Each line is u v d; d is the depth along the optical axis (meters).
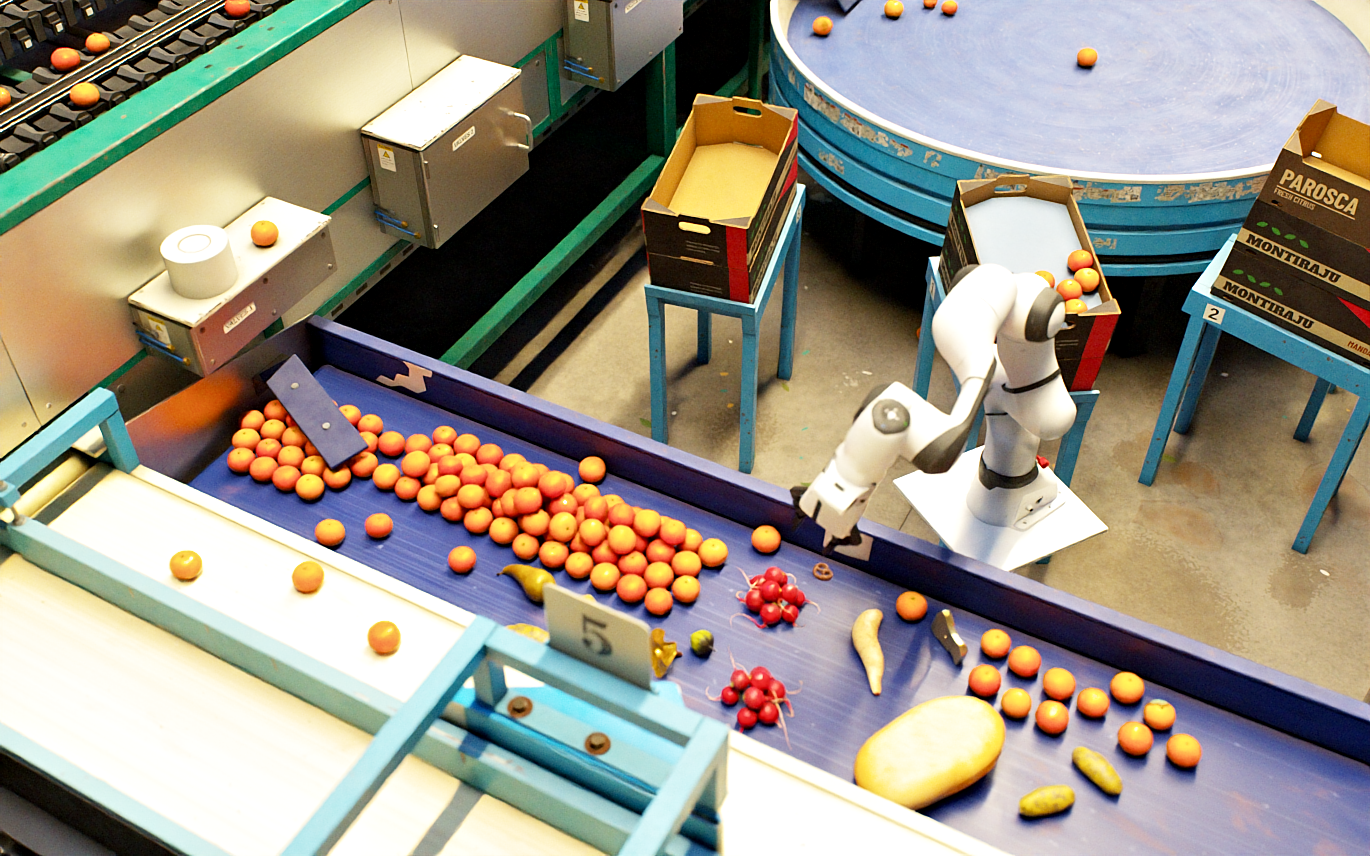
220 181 2.777
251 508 2.756
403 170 3.136
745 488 2.639
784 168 3.770
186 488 2.636
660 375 4.026
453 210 3.264
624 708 1.851
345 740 2.197
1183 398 4.218
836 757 2.306
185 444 2.813
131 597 2.342
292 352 3.033
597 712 2.043
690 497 2.744
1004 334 2.575
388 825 2.081
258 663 2.245
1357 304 3.402
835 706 2.384
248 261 2.734
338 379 3.057
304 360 3.081
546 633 2.474
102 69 2.900
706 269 3.663
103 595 2.403
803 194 4.047
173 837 1.958
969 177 3.876
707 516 2.731
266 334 3.062
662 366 4.008
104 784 2.024
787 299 4.283
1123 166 3.999
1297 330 3.545
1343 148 3.501
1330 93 4.311
